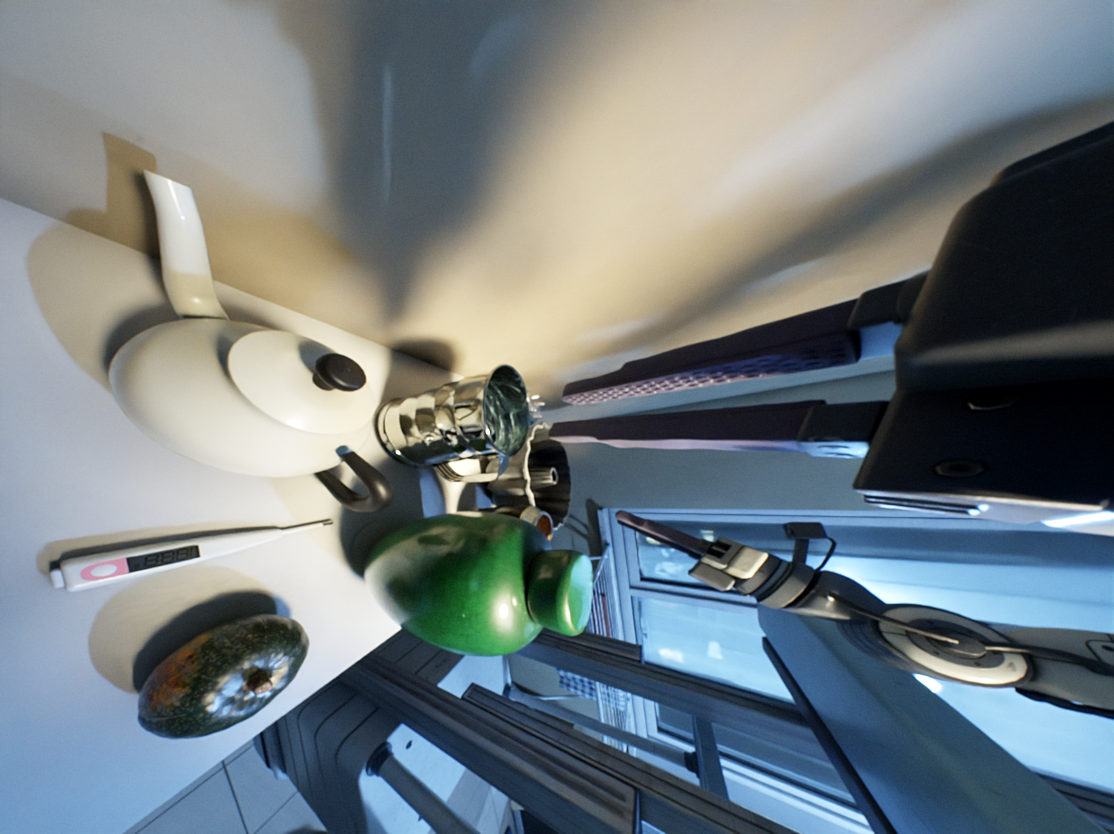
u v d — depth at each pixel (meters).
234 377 0.114
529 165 0.130
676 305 0.275
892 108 0.122
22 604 0.118
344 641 0.234
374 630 0.259
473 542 0.174
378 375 0.290
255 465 0.148
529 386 0.526
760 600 0.264
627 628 1.334
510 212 0.154
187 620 0.158
